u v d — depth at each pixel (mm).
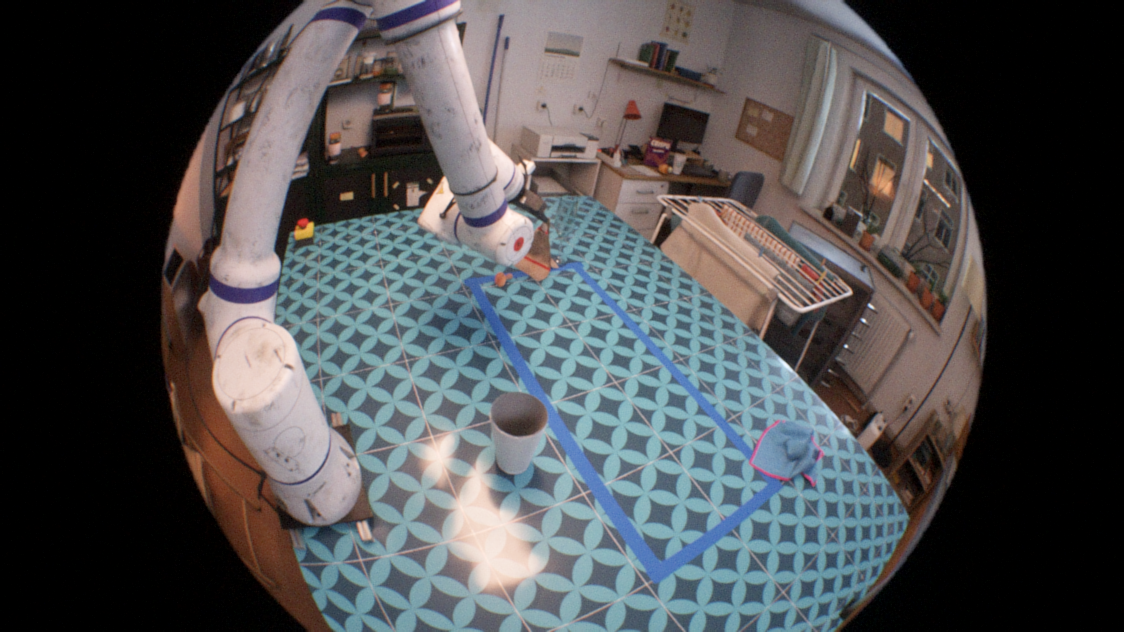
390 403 714
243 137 1274
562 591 494
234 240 364
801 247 1520
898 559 768
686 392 893
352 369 753
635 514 630
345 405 678
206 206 1453
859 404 2176
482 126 539
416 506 561
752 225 1596
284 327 787
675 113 2692
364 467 589
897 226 1868
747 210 1791
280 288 890
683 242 1614
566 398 820
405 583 442
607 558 554
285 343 382
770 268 1273
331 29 302
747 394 920
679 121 2756
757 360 1036
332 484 459
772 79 2349
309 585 353
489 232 693
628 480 686
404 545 498
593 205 1667
